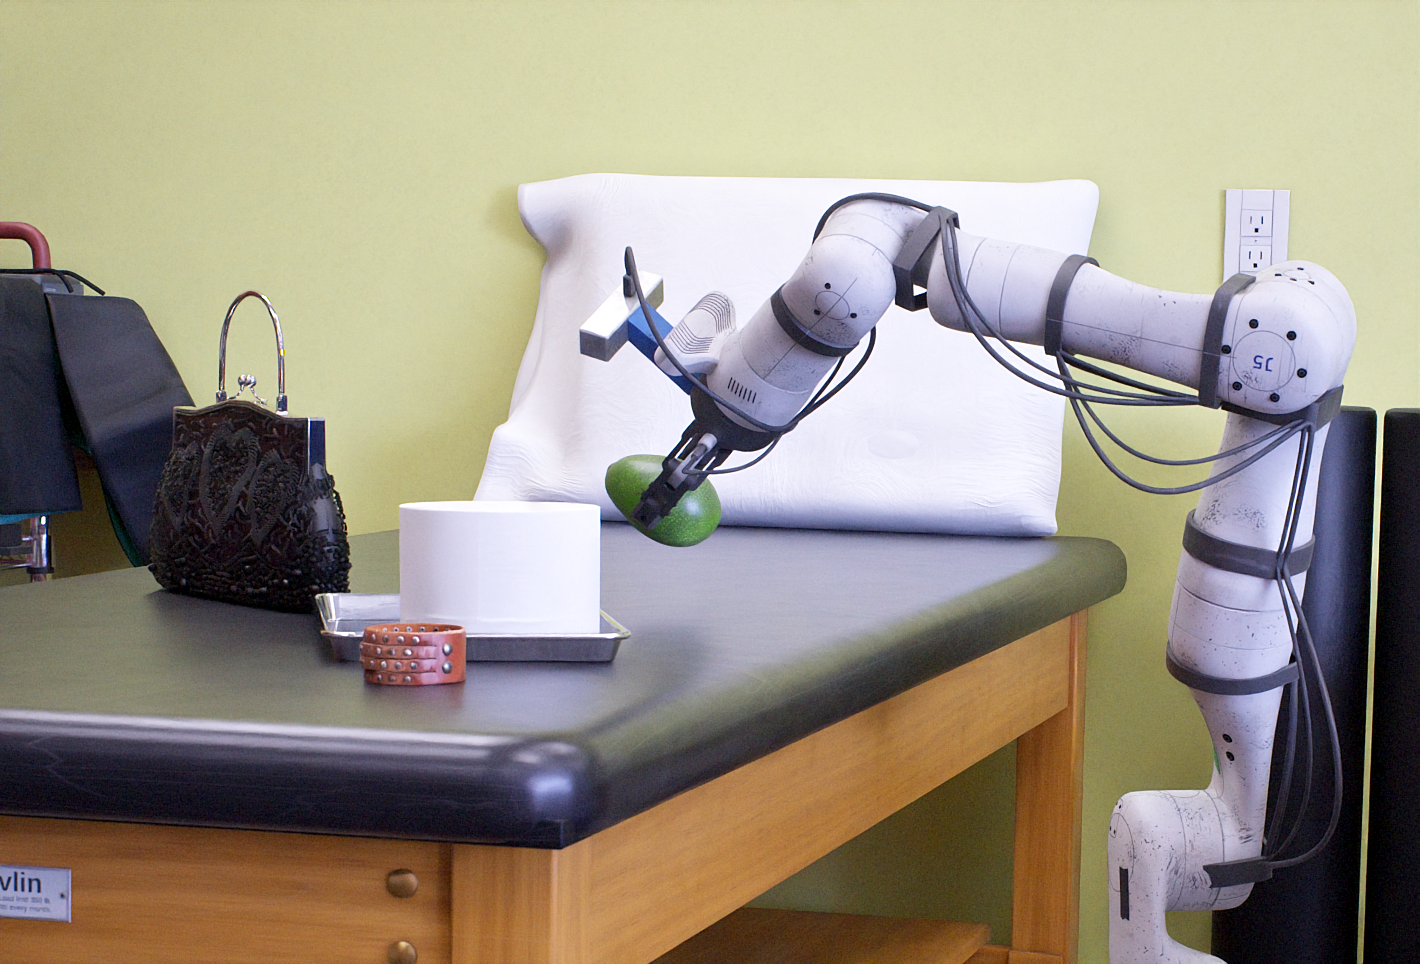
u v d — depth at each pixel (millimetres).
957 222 2327
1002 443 3479
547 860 1823
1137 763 3673
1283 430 2247
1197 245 3608
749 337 2396
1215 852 2403
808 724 2221
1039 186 3591
